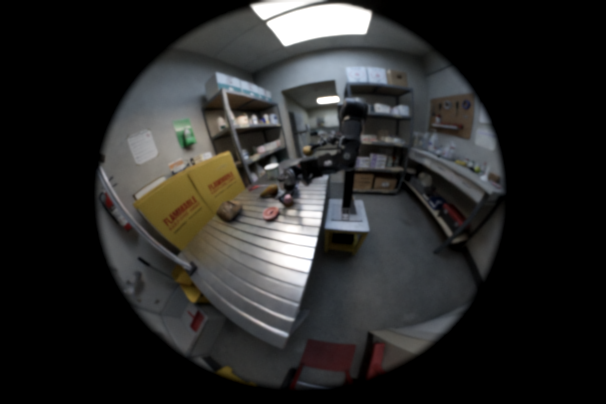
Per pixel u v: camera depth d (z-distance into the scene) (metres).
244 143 1.418
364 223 0.666
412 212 1.069
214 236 0.430
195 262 0.290
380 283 0.565
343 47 0.527
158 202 0.292
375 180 1.489
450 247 0.429
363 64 0.659
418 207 1.098
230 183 0.841
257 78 1.141
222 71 0.607
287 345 0.267
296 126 3.301
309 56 0.766
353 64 0.712
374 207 1.360
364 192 1.714
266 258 0.322
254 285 0.245
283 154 2.086
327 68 0.873
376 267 0.700
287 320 0.148
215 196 0.699
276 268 0.287
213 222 0.530
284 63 0.907
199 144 0.772
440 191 0.814
